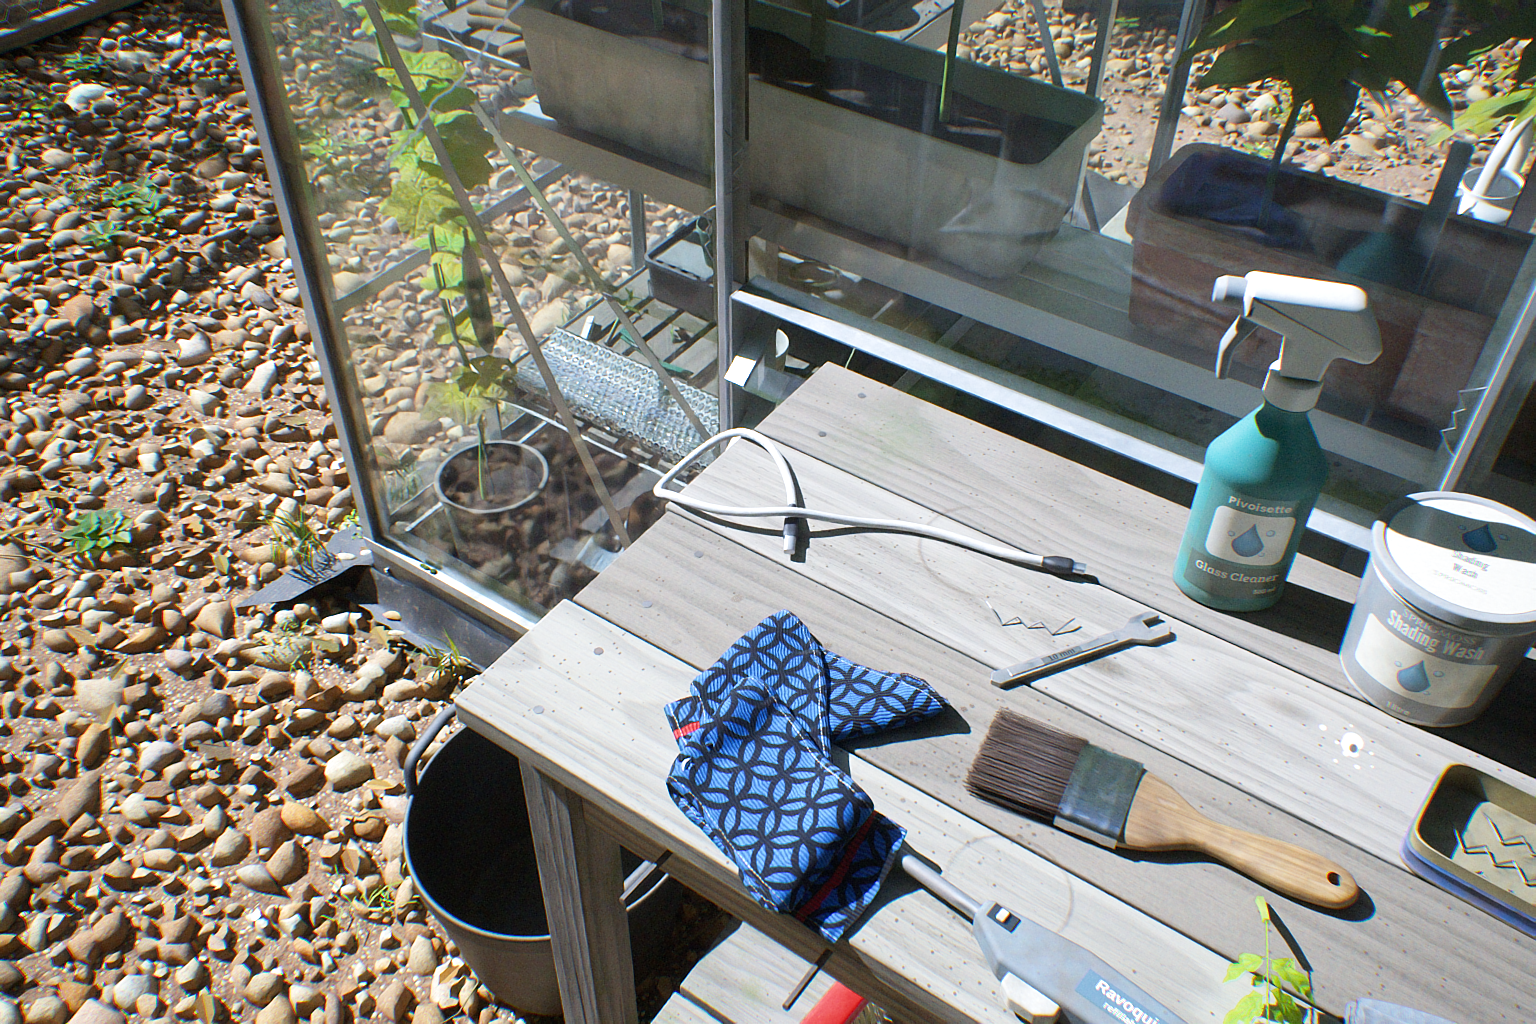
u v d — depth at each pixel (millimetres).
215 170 2989
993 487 1047
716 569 978
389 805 1783
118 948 1655
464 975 1618
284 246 2754
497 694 892
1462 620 807
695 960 1636
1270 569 925
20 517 2191
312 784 1824
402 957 1642
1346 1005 744
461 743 1588
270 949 1654
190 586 2091
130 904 1698
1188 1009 741
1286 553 918
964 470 1061
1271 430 861
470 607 1923
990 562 987
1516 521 865
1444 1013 742
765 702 859
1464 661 833
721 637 931
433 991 1602
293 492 2234
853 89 1217
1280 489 875
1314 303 800
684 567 979
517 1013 1591
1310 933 775
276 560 2120
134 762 1853
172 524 2190
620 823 918
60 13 3417
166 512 2209
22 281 2672
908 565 984
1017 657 921
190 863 1729
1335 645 933
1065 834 820
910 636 934
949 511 1026
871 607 955
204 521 2181
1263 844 800
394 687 1933
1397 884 799
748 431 1079
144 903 1699
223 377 2444
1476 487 966
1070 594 965
